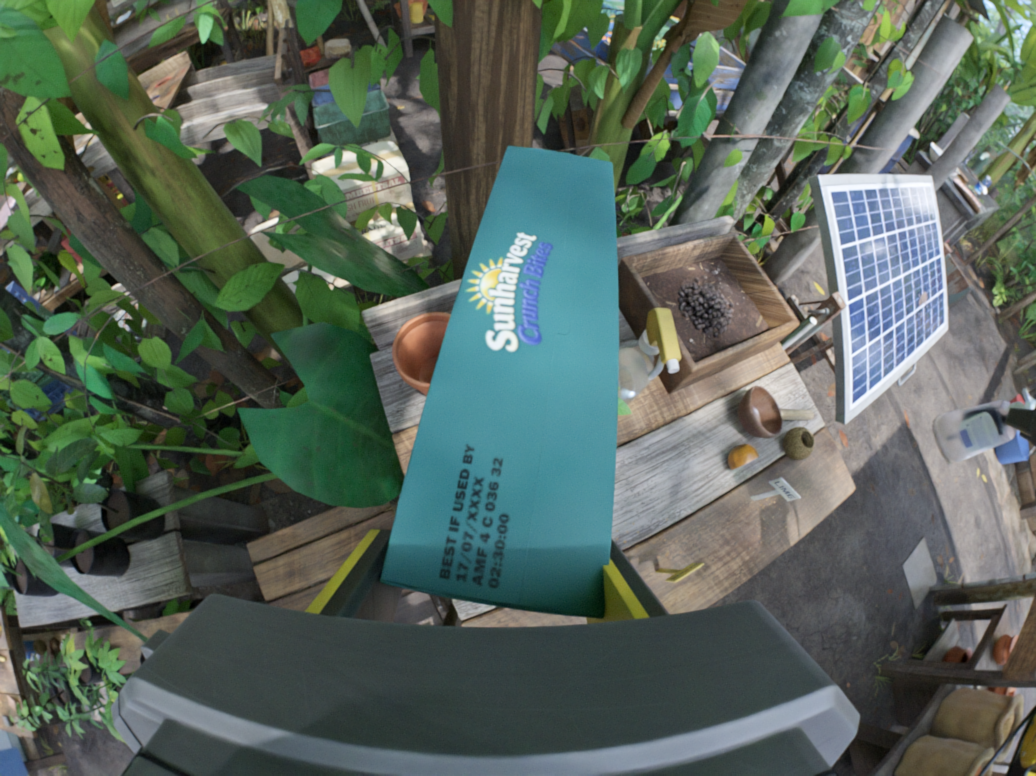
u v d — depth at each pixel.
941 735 0.576
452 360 0.118
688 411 0.672
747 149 0.839
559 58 2.757
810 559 1.289
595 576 0.090
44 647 0.661
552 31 0.629
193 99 1.330
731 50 2.467
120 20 1.274
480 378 0.115
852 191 0.687
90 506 0.668
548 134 2.204
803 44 0.540
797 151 0.992
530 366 0.117
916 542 1.306
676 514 0.598
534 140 2.166
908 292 0.829
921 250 0.840
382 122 1.604
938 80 0.615
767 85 0.652
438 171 1.013
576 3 0.550
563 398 0.113
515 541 0.093
